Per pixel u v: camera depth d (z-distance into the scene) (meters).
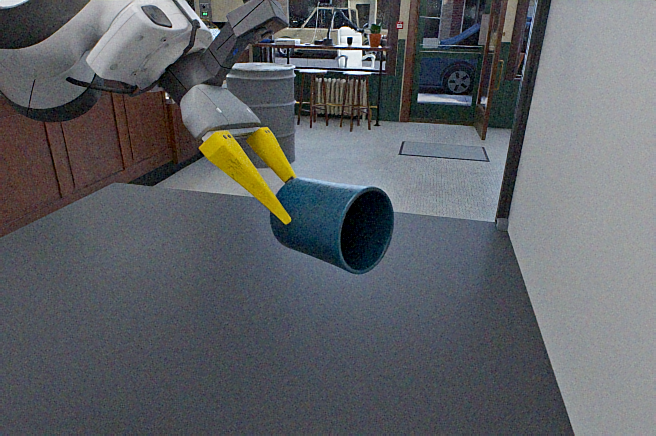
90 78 0.463
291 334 0.826
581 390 0.627
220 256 1.093
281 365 0.751
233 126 0.423
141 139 3.387
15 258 1.065
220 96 0.428
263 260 1.078
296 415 0.656
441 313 0.894
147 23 0.349
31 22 0.355
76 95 0.459
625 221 0.551
